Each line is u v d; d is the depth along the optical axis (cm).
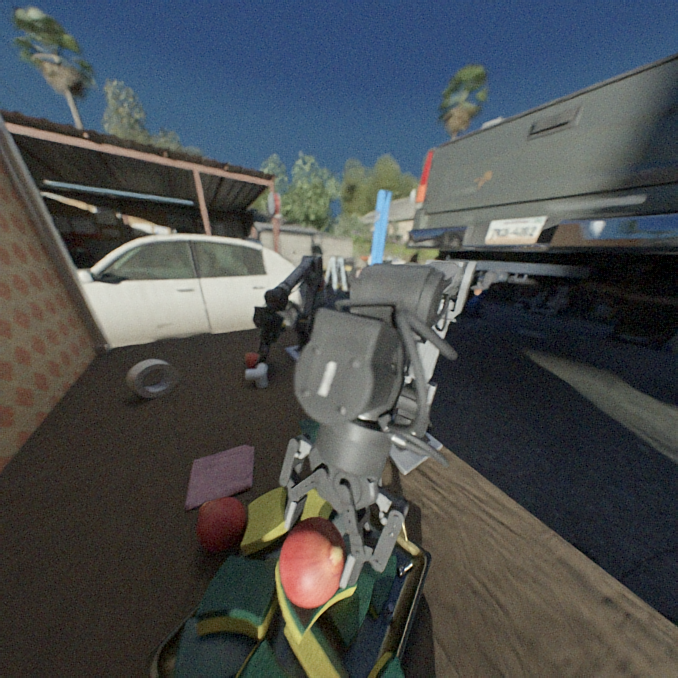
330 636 27.0
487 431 174.1
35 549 33.8
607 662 26.4
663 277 145.0
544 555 35.8
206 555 34.0
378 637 27.1
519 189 138.7
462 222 173.2
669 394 236.9
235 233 720.8
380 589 29.1
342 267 754.7
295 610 22.3
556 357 316.9
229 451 51.2
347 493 19.3
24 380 55.5
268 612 24.6
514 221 142.8
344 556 21.3
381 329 12.1
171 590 30.4
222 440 54.4
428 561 32.9
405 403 48.7
